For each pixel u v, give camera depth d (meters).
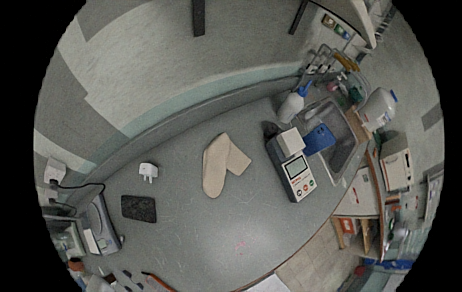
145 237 0.259
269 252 0.308
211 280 0.247
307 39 0.273
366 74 0.585
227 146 0.366
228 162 0.373
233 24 0.171
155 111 0.268
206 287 0.232
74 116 0.072
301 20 0.192
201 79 0.274
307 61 0.401
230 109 0.448
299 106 0.368
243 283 0.255
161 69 0.184
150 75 0.177
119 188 0.290
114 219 0.243
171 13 0.095
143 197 0.306
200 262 0.269
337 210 1.030
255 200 0.363
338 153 0.665
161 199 0.318
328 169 0.437
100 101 0.122
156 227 0.283
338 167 0.488
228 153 0.364
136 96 0.192
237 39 0.212
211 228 0.316
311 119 0.760
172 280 0.218
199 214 0.325
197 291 0.218
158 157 0.358
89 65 0.052
